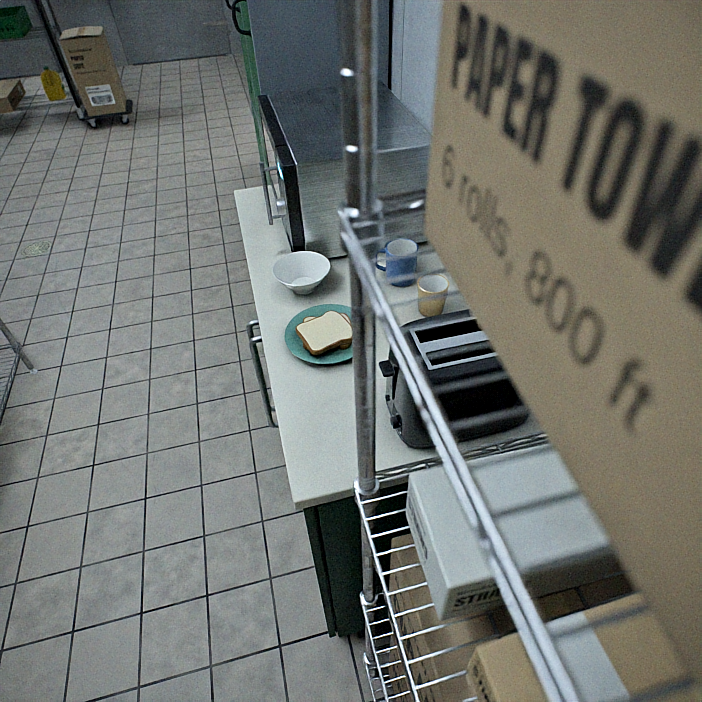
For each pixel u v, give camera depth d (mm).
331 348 1123
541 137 207
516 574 207
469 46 255
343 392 1060
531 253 231
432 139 329
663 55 142
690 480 160
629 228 167
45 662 1525
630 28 152
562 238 205
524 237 235
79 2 5307
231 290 2777
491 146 251
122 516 1852
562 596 706
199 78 5369
